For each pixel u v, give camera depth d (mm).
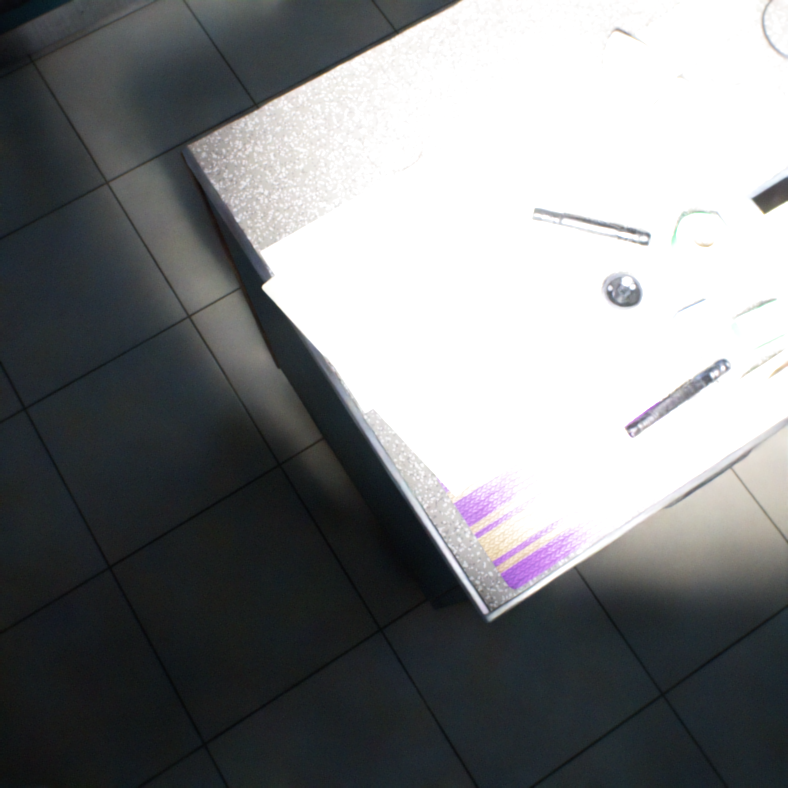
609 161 901
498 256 868
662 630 1646
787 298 857
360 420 819
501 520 789
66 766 1574
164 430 1759
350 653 1633
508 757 1580
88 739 1588
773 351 840
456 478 800
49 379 1790
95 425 1762
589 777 1571
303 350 979
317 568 1679
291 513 1710
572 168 899
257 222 880
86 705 1605
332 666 1626
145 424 1763
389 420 819
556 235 875
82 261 1869
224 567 1679
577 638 1642
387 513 1233
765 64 937
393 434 815
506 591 773
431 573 1112
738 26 949
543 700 1609
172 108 1981
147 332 1821
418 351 838
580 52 941
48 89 1997
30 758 1578
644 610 1657
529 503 794
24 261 1868
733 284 861
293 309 851
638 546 1693
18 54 2006
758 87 926
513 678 1620
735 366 836
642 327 847
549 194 890
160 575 1674
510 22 952
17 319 1829
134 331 1822
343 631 1645
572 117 914
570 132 912
